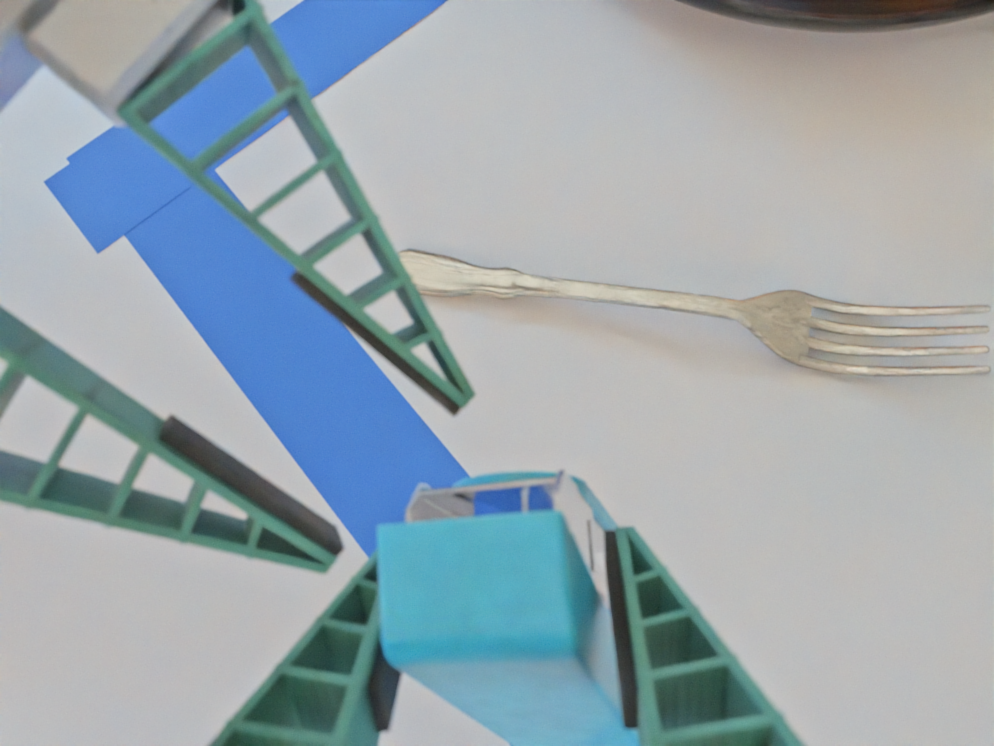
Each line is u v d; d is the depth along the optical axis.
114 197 0.255
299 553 0.111
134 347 0.238
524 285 0.229
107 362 0.237
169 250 0.247
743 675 0.090
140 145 0.260
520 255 0.239
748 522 0.210
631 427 0.220
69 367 0.098
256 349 0.235
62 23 0.080
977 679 0.195
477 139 0.253
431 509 0.115
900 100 0.248
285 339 0.235
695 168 0.245
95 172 0.258
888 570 0.204
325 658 0.107
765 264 0.233
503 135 0.253
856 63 0.253
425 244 0.243
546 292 0.227
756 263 0.234
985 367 0.202
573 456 0.219
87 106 0.267
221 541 0.103
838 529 0.208
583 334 0.230
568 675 0.098
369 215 0.100
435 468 0.220
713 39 0.260
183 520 0.103
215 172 0.255
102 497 0.101
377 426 0.225
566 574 0.092
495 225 0.243
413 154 0.253
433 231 0.244
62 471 0.104
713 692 0.093
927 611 0.201
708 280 0.233
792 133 0.247
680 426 0.220
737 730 0.083
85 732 0.204
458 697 0.112
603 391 0.224
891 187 0.239
